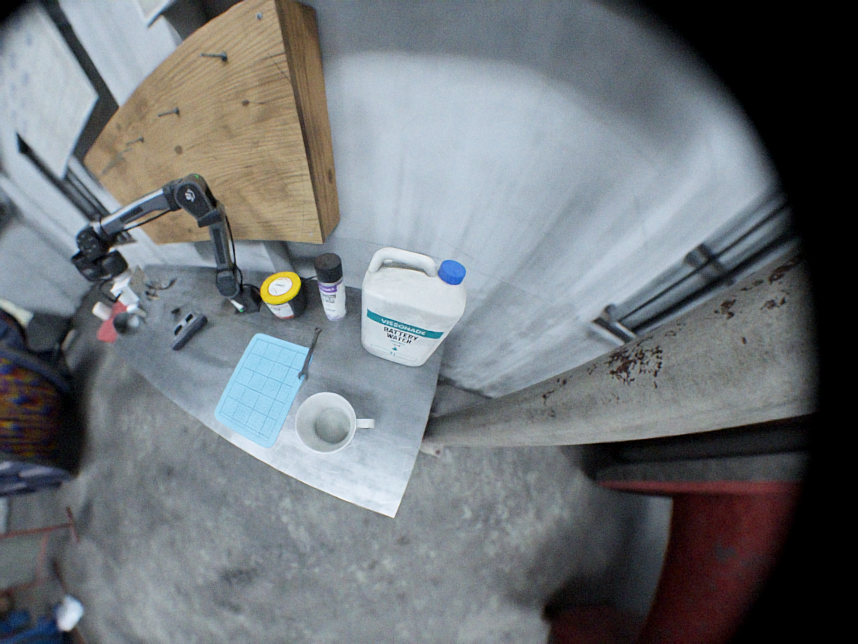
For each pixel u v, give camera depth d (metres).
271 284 0.529
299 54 0.104
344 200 0.445
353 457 0.436
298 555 0.983
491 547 0.843
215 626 0.728
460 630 0.613
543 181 0.192
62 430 1.539
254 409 0.500
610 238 0.177
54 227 0.793
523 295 0.455
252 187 0.346
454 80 0.118
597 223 0.178
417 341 0.375
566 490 0.858
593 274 0.263
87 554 0.876
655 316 0.211
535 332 0.543
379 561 0.927
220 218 0.331
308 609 0.815
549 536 0.762
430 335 0.342
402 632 0.680
